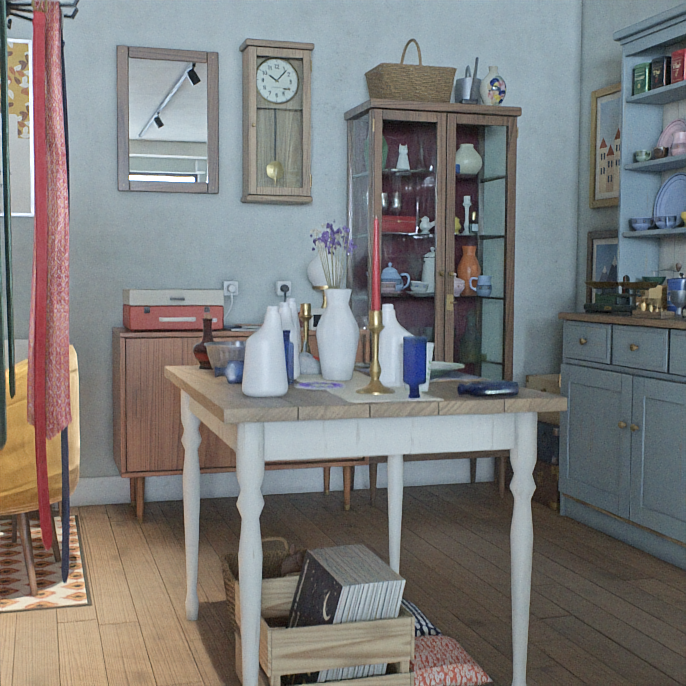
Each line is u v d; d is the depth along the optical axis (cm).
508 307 445.1
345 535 385.9
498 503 442.1
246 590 206.4
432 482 480.9
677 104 412.0
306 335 282.4
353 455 212.3
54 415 173.8
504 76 479.7
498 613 297.2
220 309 404.6
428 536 385.0
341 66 455.9
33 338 172.7
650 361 356.7
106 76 426.2
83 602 303.6
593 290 479.7
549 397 219.4
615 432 377.3
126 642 272.2
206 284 444.4
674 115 414.1
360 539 380.1
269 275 452.5
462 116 432.8
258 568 206.6
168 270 439.1
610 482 381.1
